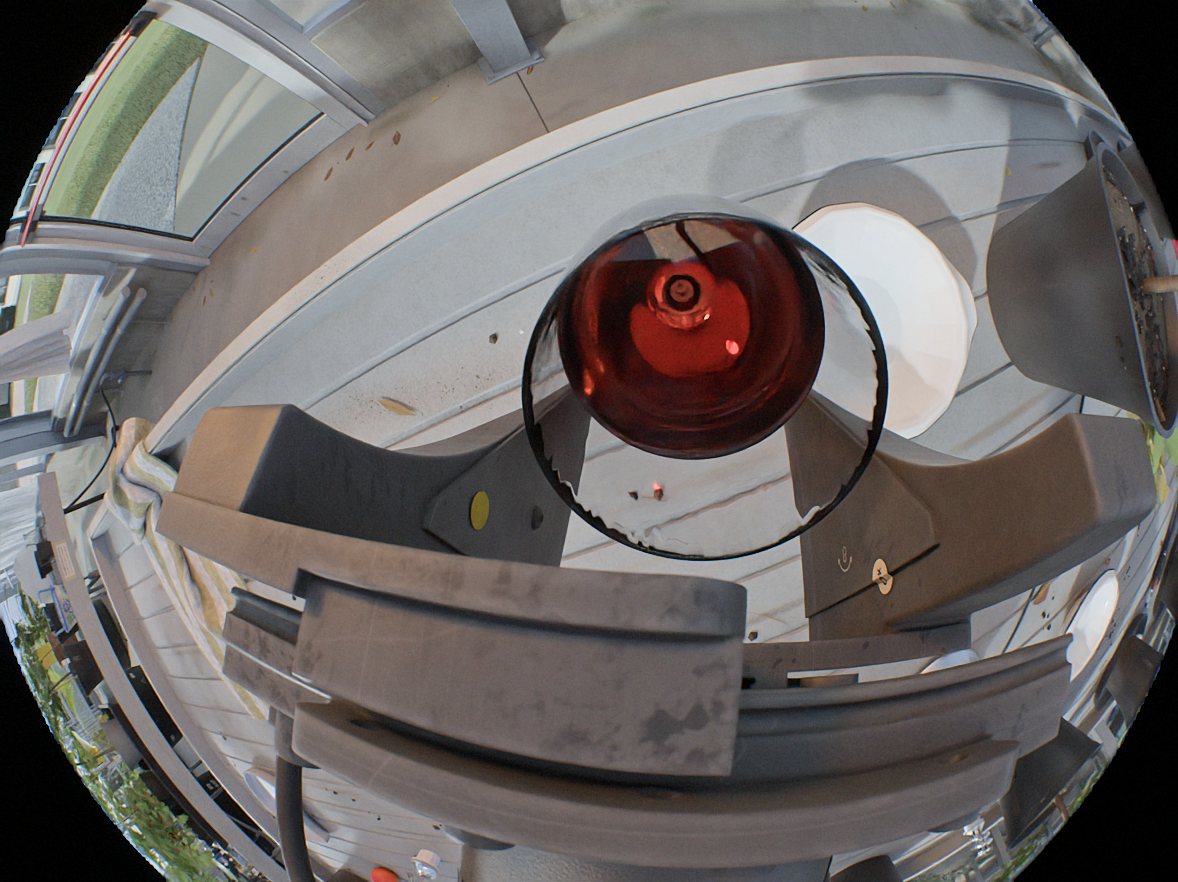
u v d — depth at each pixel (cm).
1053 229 15.2
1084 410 24.9
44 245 34.7
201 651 44.7
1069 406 25.5
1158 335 8.7
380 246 28.5
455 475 7.0
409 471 5.8
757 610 32.4
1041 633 27.9
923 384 26.2
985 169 24.4
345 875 50.3
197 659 46.1
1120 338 10.4
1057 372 20.0
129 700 70.9
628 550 33.2
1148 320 9.0
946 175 25.5
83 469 165.5
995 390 27.3
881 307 27.8
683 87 24.3
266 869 73.7
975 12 60.6
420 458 6.0
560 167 27.7
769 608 32.3
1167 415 8.5
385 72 88.4
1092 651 22.3
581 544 34.0
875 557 6.5
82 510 174.6
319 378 35.4
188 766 207.3
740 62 91.0
